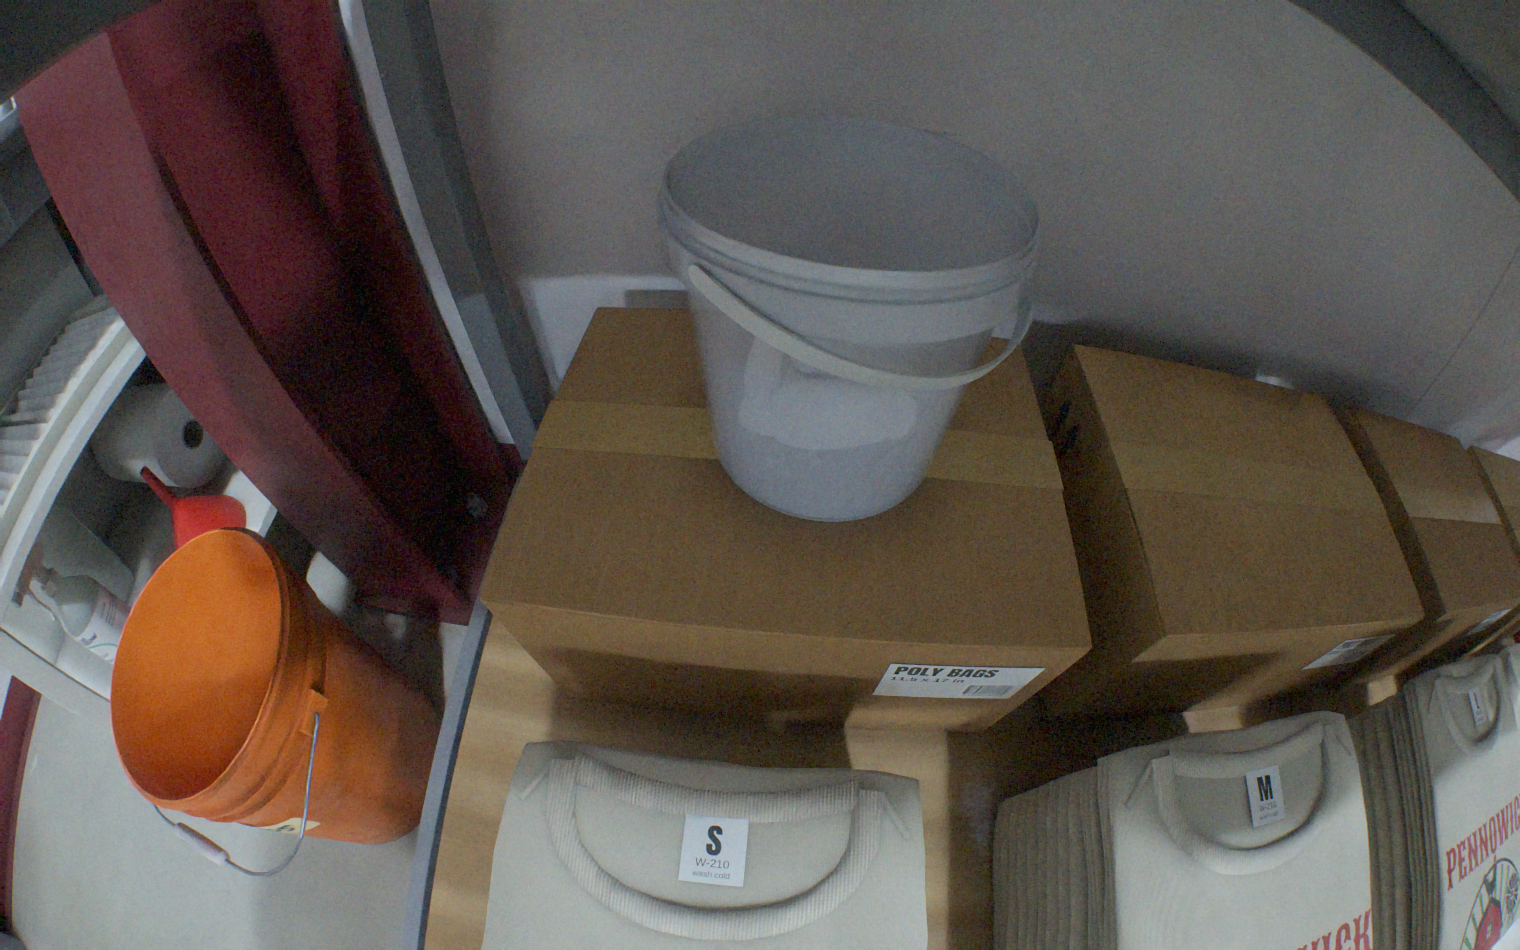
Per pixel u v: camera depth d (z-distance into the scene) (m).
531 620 0.369
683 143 0.480
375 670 0.546
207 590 0.462
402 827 0.568
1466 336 0.438
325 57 0.350
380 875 0.551
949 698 0.424
